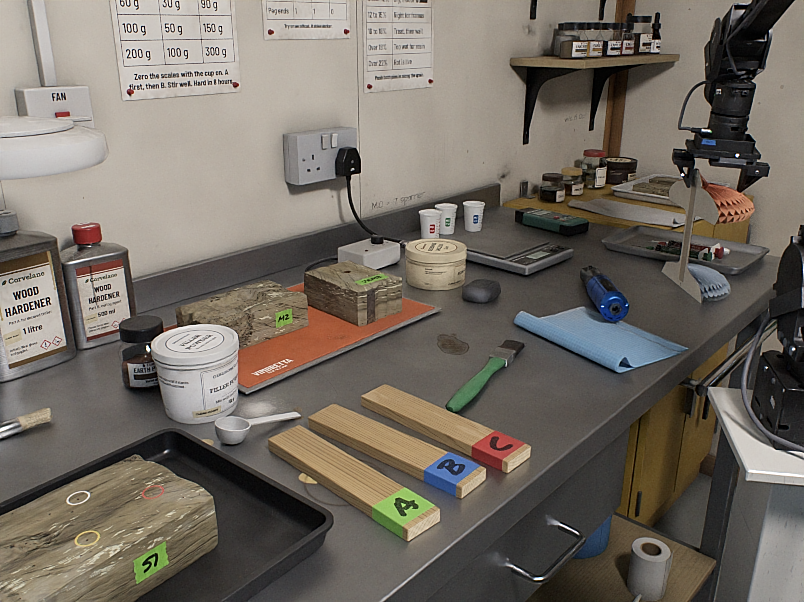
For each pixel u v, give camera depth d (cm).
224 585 58.9
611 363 95.7
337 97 137.9
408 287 127.0
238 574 60.1
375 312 109.7
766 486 75.0
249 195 127.9
